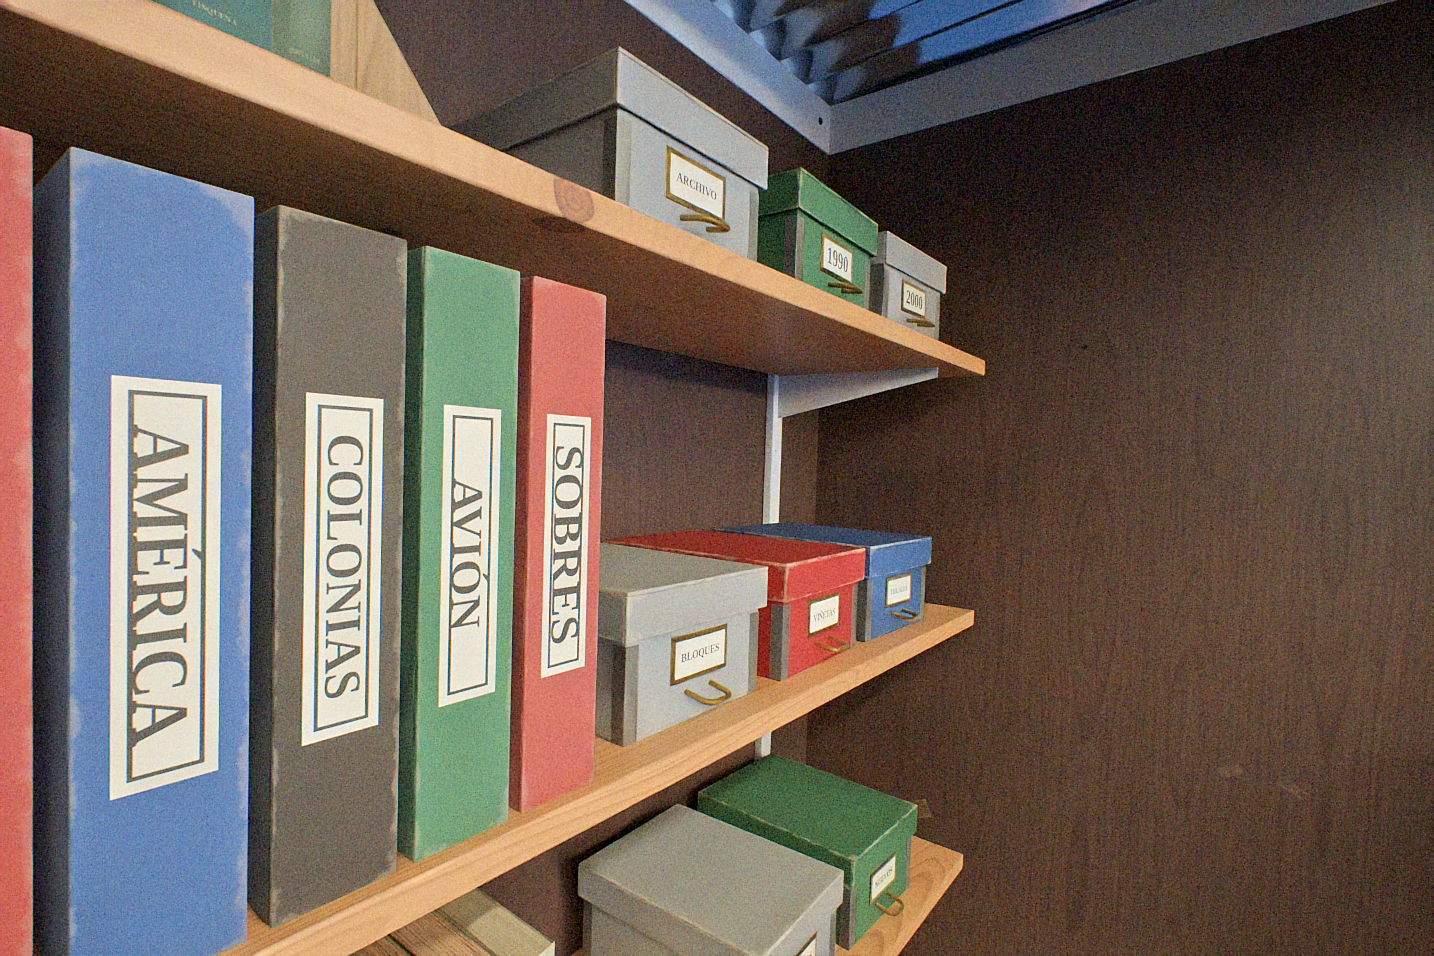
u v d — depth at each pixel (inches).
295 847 10.82
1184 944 31.96
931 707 39.18
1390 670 27.70
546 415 14.26
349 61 13.13
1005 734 36.74
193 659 9.64
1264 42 29.98
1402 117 27.39
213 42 9.19
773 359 32.38
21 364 8.18
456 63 23.20
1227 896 30.97
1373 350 27.94
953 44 37.85
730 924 24.37
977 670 37.61
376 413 11.49
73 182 8.46
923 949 39.56
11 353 8.11
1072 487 34.70
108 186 8.72
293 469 10.55
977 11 34.49
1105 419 33.79
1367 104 28.00
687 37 32.10
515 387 13.63
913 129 39.53
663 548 26.00
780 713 21.33
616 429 29.78
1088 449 34.25
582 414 15.02
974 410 37.62
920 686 39.57
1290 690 29.59
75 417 8.57
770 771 36.47
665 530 32.57
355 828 11.54
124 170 8.83
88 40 8.26
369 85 14.39
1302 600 29.33
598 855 28.31
